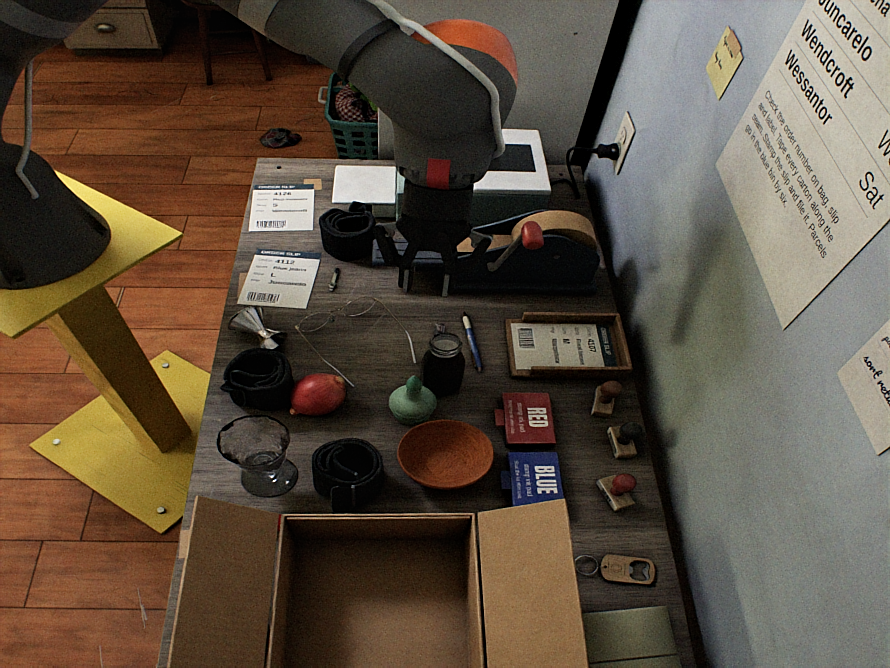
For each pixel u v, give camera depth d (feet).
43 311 3.650
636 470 3.410
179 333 7.165
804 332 2.303
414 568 3.030
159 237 4.035
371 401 3.564
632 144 4.019
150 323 7.221
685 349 3.270
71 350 4.866
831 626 2.088
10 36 2.605
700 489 3.071
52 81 9.844
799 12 2.293
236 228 8.157
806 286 2.284
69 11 2.592
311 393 3.320
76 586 5.518
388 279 4.087
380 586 2.971
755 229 2.618
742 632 2.637
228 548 2.545
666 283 3.510
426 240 2.892
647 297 3.774
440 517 2.822
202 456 3.313
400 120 2.392
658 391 3.596
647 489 3.349
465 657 2.808
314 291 3.996
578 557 3.090
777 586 2.411
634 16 3.955
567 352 3.782
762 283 2.579
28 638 5.235
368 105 8.594
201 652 2.282
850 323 2.061
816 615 2.170
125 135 9.133
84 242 3.797
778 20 2.428
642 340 3.843
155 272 7.660
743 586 2.651
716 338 2.952
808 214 2.270
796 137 2.332
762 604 2.504
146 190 8.480
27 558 5.628
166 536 5.836
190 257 7.829
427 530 2.972
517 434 3.420
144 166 8.759
